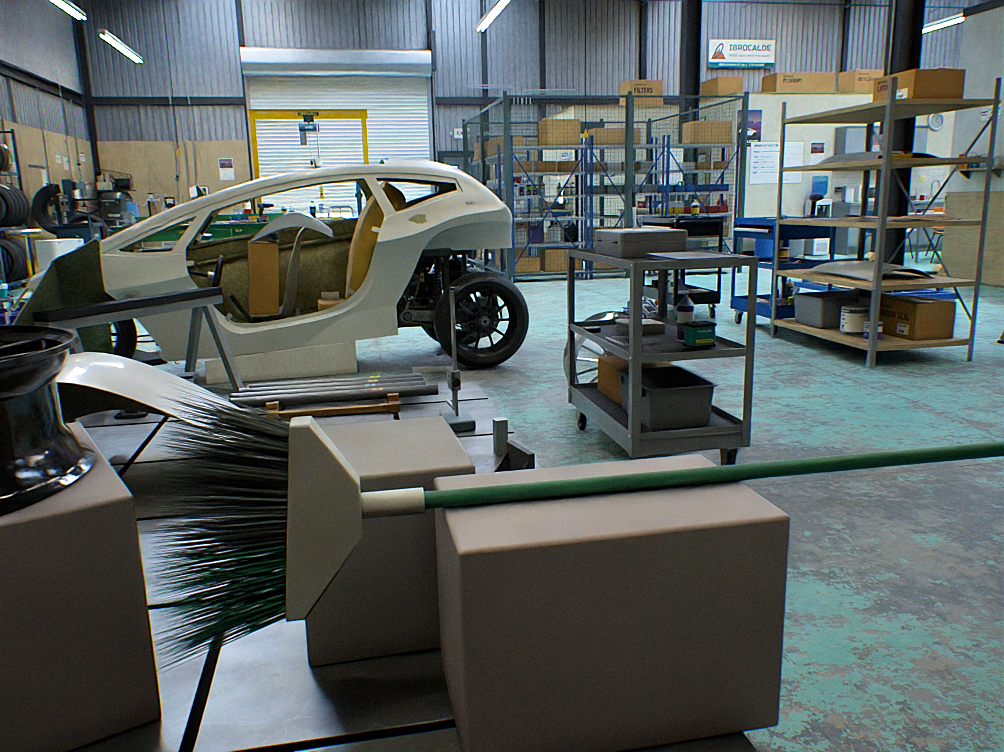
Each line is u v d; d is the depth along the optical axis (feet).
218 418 3.177
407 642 4.050
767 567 3.256
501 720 3.156
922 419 12.634
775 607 3.304
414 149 55.487
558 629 3.122
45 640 3.256
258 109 50.304
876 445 11.398
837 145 45.675
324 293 17.742
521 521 3.234
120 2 50.483
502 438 7.180
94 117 51.390
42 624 3.239
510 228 17.293
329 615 3.922
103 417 8.848
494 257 37.808
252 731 3.498
